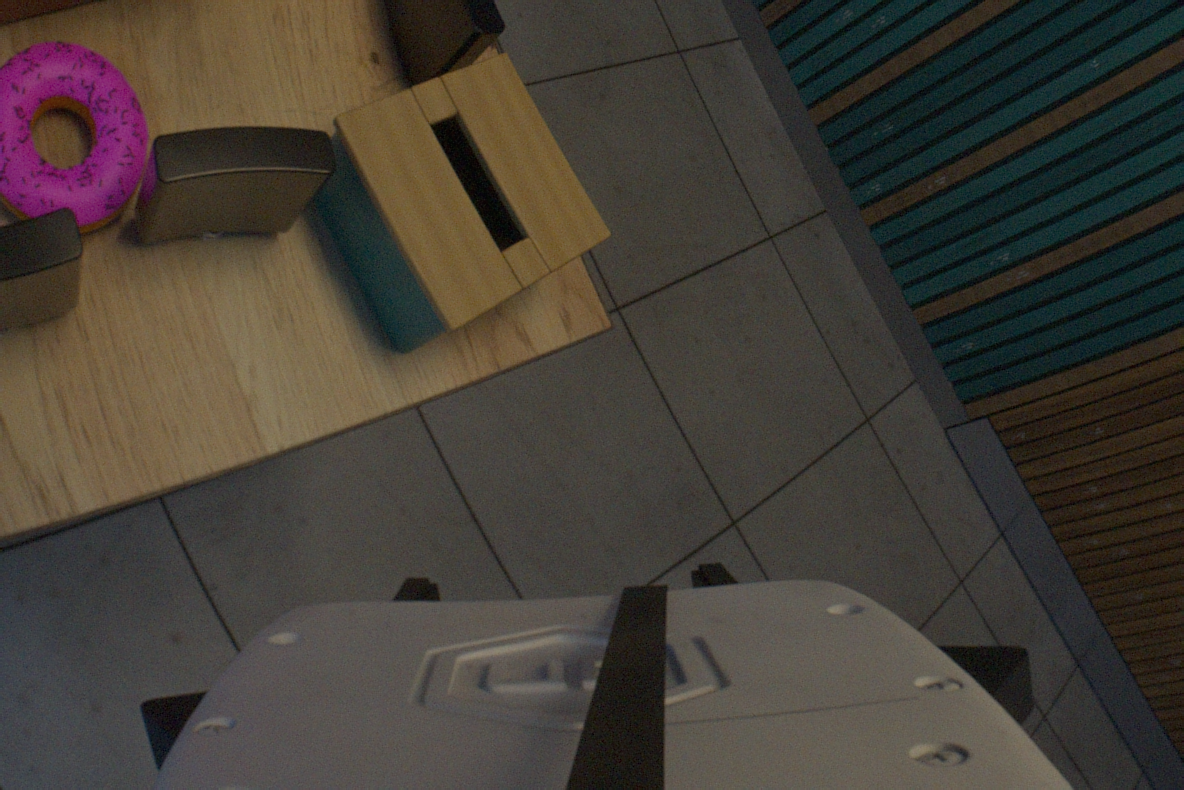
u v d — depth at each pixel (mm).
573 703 81
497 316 544
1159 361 1553
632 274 1491
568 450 1230
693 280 1578
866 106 1829
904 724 76
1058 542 1707
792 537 1423
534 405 1231
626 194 1568
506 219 581
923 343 1829
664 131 1707
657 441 1350
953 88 1723
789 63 1921
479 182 581
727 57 1936
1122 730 1648
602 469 1253
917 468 1717
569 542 1145
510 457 1157
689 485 1345
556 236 510
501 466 1139
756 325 1628
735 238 1702
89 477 303
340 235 475
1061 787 63
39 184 329
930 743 71
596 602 122
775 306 1685
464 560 1017
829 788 62
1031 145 1669
